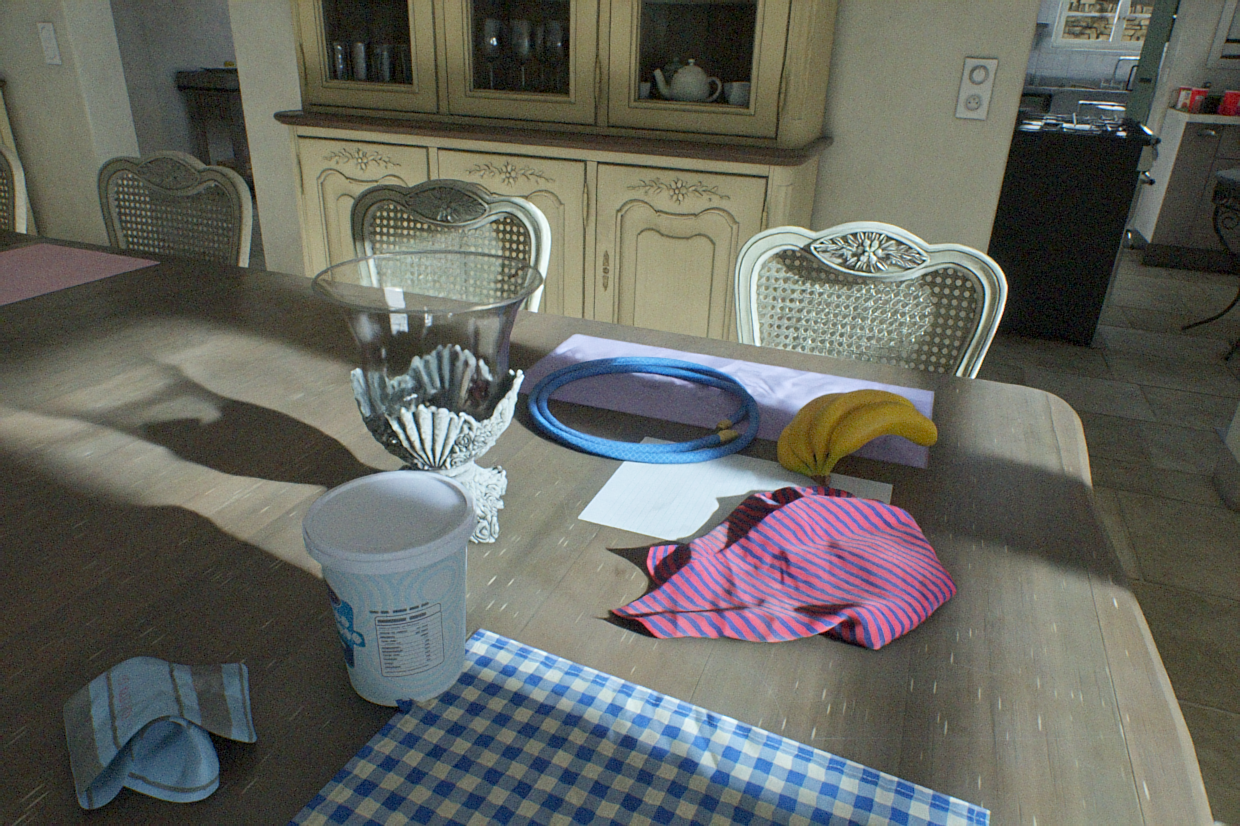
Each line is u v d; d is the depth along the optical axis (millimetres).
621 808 532
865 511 837
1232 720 1657
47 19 3312
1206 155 4863
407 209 1630
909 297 1358
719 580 753
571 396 1136
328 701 609
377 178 2488
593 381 1187
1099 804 548
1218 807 1463
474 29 2305
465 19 2273
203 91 5733
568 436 995
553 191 2301
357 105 2498
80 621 680
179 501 856
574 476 932
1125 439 2857
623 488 910
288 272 3363
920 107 2326
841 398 934
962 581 774
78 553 767
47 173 3636
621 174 2213
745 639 682
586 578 758
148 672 581
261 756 561
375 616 563
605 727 594
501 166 2329
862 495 914
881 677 652
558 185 2289
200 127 5914
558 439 1002
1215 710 1686
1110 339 3857
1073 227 3562
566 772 556
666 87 2252
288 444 980
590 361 1224
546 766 560
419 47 2356
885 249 1341
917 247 1323
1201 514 2403
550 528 832
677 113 2169
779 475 950
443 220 1609
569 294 2405
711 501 891
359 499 602
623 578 760
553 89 2658
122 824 510
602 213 2275
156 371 1169
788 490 883
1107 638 705
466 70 2327
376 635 571
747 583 753
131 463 925
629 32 2135
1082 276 3614
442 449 755
